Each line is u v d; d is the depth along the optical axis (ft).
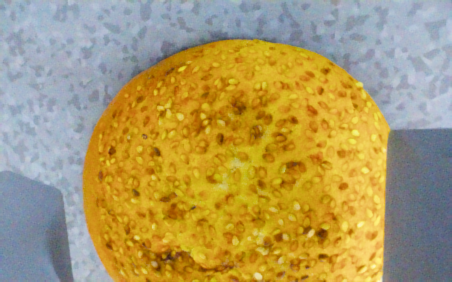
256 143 0.475
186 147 0.484
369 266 0.509
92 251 0.662
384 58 0.546
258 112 0.479
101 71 0.609
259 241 0.484
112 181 0.518
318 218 0.478
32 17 0.611
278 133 0.474
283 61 0.501
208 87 0.491
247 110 0.480
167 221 0.497
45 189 0.285
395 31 0.539
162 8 0.580
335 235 0.485
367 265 0.508
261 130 0.473
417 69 0.542
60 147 0.640
